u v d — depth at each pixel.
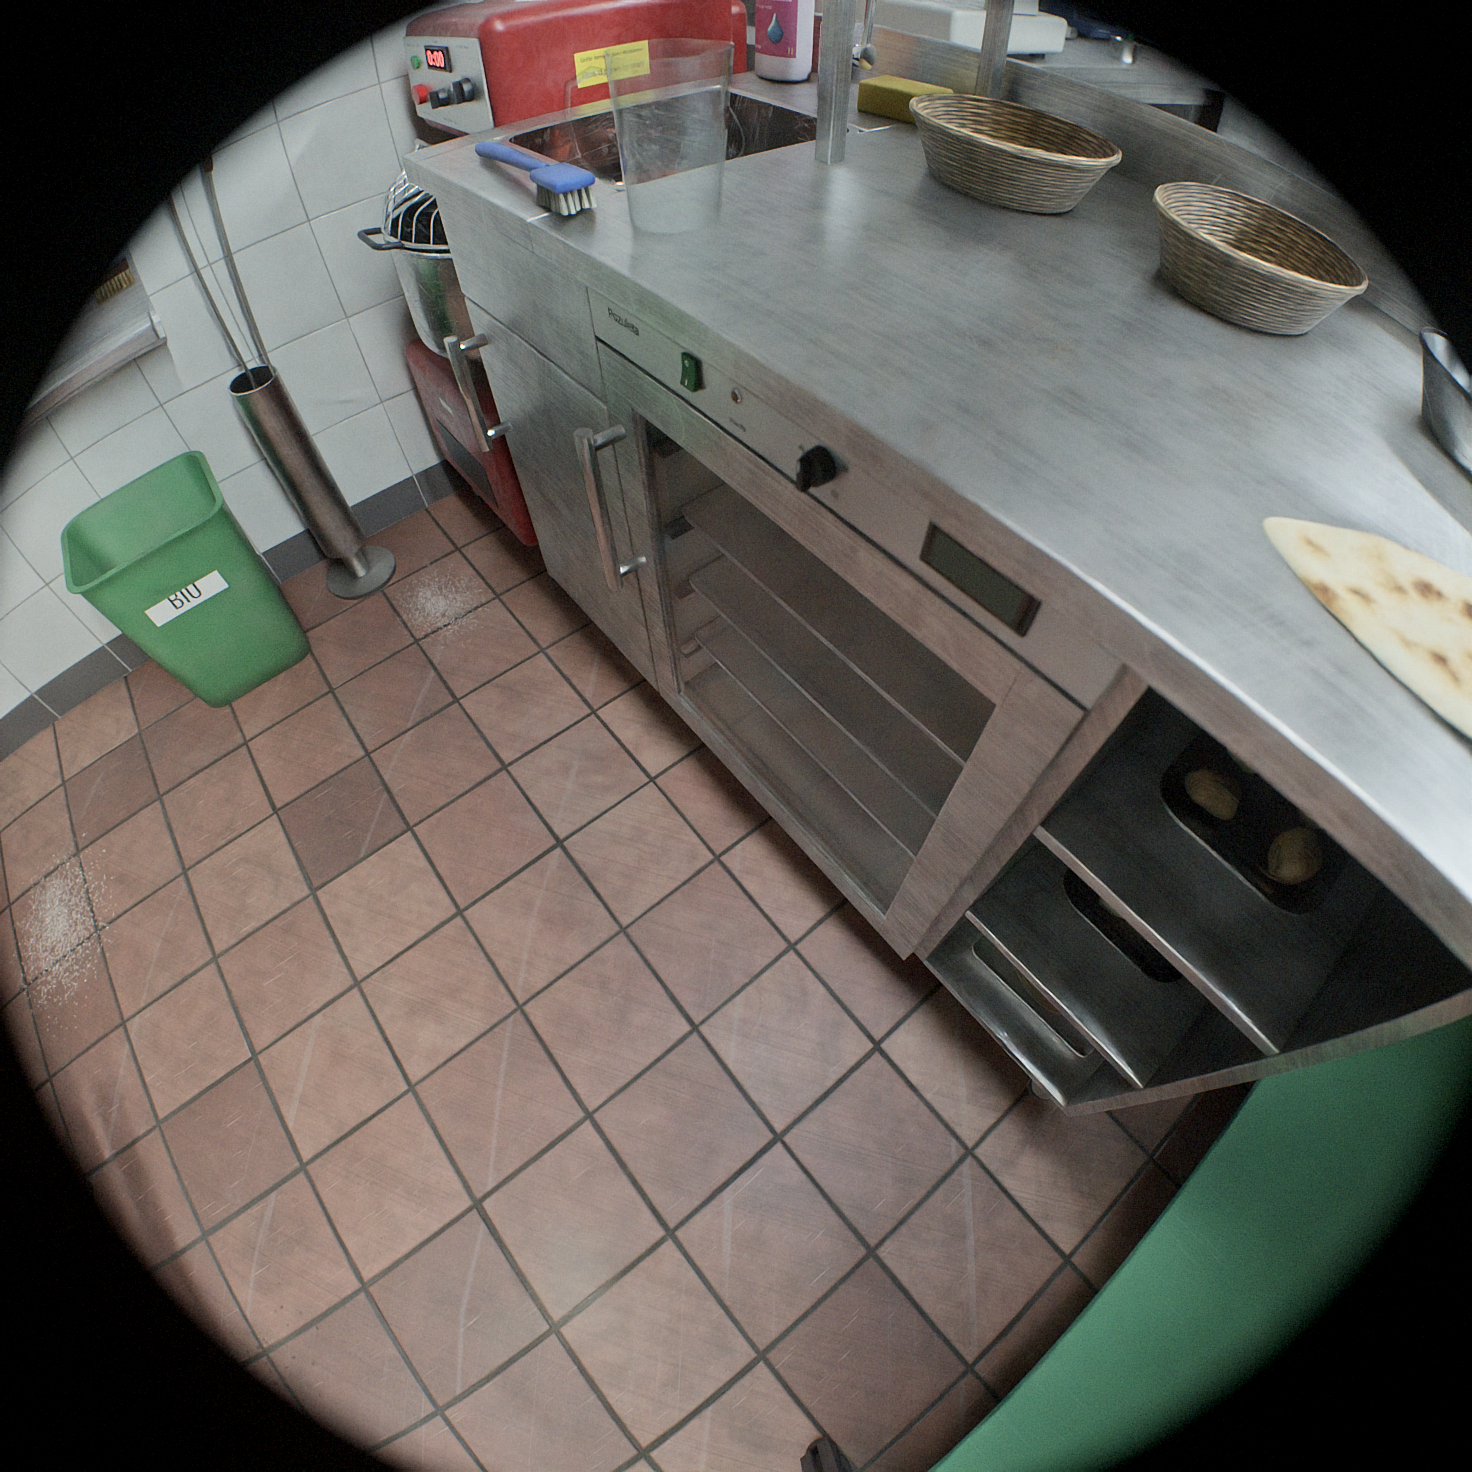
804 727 1.087
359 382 1.417
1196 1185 0.771
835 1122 1.026
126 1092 1.004
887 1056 1.078
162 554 1.104
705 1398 0.835
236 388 1.189
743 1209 0.964
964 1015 1.109
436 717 1.403
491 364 1.021
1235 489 0.422
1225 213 0.588
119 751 1.354
